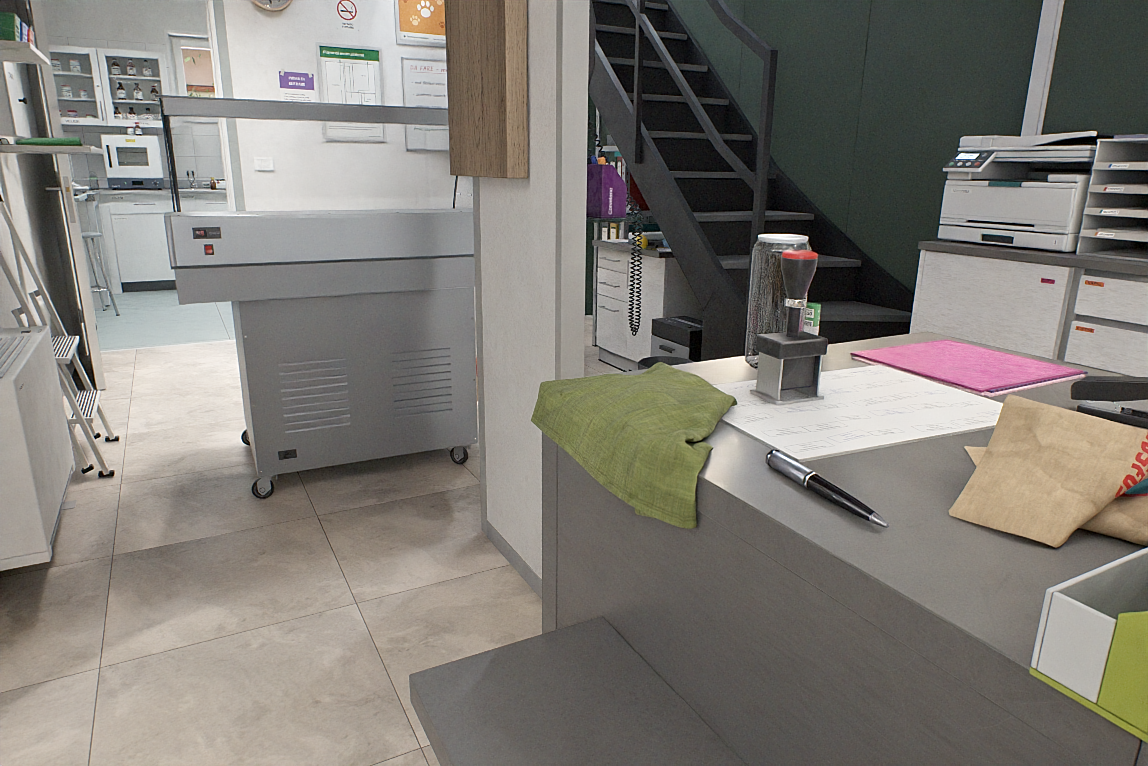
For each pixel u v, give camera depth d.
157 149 6.769
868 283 3.425
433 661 1.822
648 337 4.096
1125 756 0.329
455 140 2.081
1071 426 0.514
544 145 1.744
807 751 0.515
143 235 6.732
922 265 2.544
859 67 3.370
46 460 2.107
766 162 2.899
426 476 2.899
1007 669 0.374
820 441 0.654
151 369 4.330
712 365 0.912
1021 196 2.285
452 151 2.113
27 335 2.298
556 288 1.774
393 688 1.727
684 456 0.594
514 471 2.158
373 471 2.939
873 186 3.380
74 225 3.683
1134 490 0.521
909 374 0.872
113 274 6.701
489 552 2.337
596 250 4.844
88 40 6.729
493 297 2.139
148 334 5.198
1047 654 0.350
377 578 2.183
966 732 0.401
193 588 2.119
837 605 0.473
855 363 0.930
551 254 1.780
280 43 4.690
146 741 1.559
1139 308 1.985
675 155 3.810
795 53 3.691
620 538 0.713
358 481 2.845
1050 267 2.173
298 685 1.732
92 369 4.234
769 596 0.531
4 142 3.254
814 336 0.765
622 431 0.678
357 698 1.693
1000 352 0.967
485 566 2.256
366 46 4.919
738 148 3.984
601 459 0.697
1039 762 0.366
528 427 2.029
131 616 1.985
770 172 3.890
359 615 2.003
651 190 3.629
